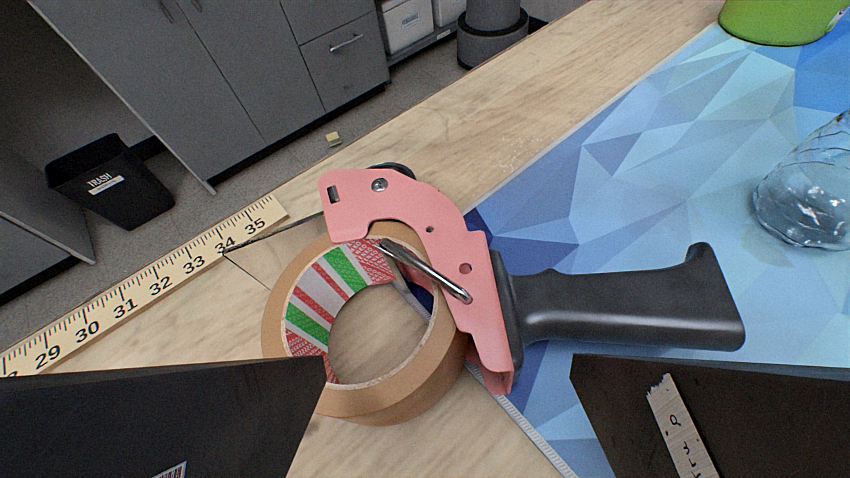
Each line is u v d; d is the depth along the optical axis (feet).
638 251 0.736
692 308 0.498
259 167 5.539
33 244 4.138
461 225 0.568
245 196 5.204
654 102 0.991
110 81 3.696
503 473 0.557
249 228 0.885
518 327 0.509
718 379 0.176
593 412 0.329
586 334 0.519
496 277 0.546
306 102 5.253
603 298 0.527
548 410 0.588
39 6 3.093
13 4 4.078
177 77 4.047
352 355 0.690
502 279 0.545
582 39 1.238
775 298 0.651
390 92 6.309
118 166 4.410
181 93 4.168
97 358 0.746
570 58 1.180
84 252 4.696
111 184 4.489
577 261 0.738
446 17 6.566
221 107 4.542
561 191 0.848
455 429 0.599
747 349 0.608
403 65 6.771
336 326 0.728
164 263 0.850
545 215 0.813
